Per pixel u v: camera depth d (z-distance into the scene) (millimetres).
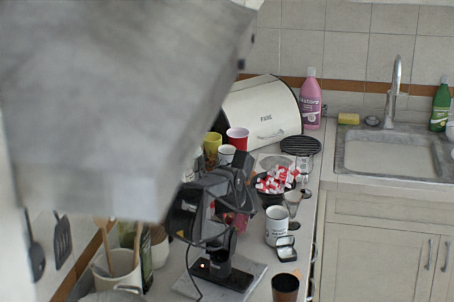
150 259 1566
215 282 1589
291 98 2424
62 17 665
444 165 2191
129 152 525
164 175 537
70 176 530
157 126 574
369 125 2496
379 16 2400
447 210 2086
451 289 2220
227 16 932
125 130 543
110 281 1371
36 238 1225
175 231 1316
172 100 630
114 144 532
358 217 2167
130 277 1388
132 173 515
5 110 569
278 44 2542
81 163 525
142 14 779
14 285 559
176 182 580
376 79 2513
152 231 1659
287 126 2393
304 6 2449
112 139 535
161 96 625
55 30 633
